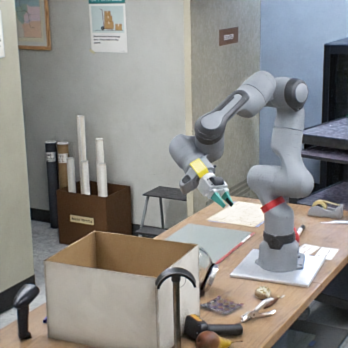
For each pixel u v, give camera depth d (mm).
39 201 6091
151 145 5471
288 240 2872
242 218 3556
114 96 5526
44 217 6099
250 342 2372
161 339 2279
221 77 4451
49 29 5651
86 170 5429
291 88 2723
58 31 5629
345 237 3284
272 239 2872
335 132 4060
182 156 2540
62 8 5566
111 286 2286
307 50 6447
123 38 5378
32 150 6005
